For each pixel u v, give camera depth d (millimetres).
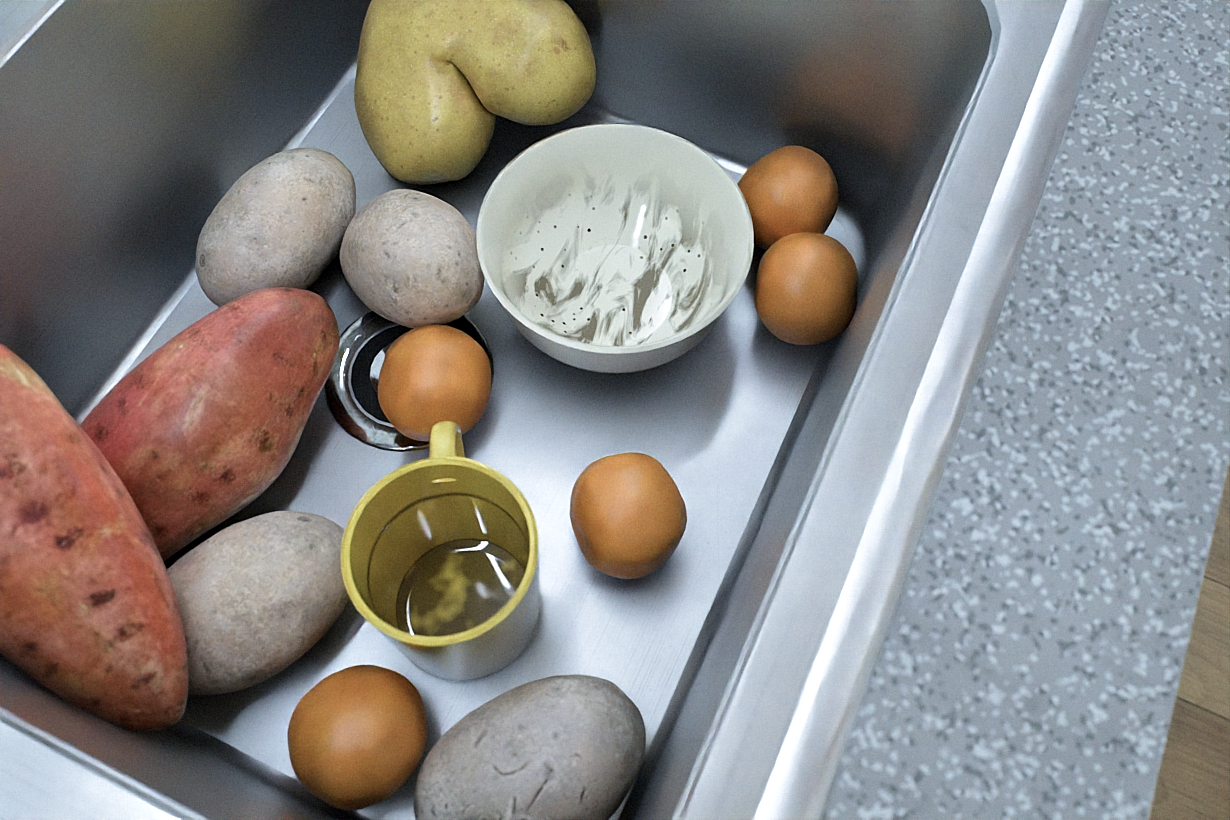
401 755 440
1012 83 439
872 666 334
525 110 571
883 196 581
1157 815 1175
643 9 571
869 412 371
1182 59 450
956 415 371
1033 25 454
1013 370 383
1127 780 321
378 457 547
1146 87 442
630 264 594
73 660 398
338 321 582
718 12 551
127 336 567
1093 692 333
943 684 333
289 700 493
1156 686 334
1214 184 421
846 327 556
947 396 373
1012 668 336
